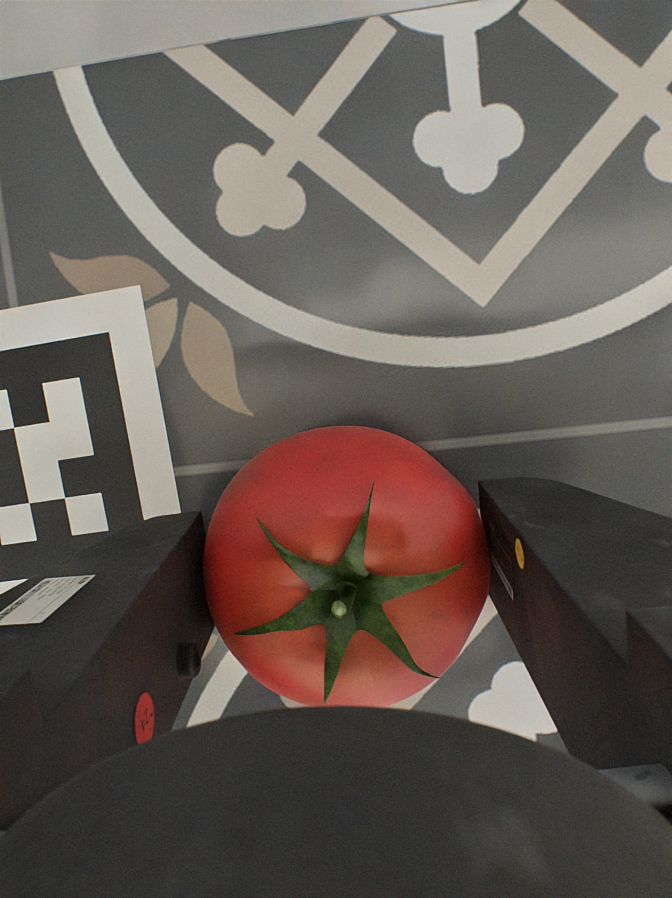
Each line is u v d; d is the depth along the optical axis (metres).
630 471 0.147
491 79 0.141
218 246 0.149
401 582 0.108
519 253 0.144
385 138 0.144
